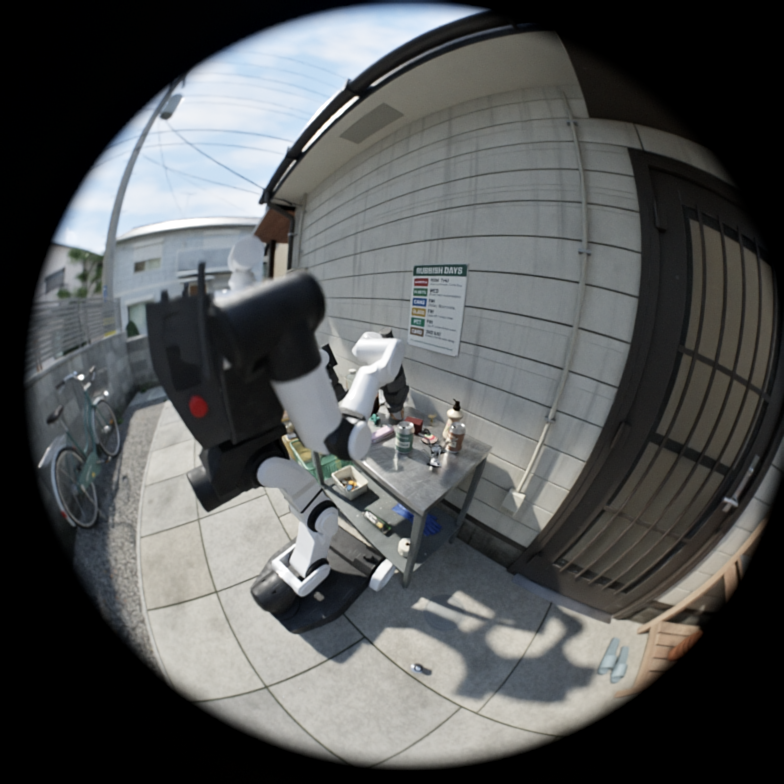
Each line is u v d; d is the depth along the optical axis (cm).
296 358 27.1
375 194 103.9
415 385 116.8
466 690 30.3
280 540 102.6
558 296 60.5
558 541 74.0
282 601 51.8
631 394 48.2
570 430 66.6
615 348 50.7
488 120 47.2
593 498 62.2
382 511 115.8
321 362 31.8
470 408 96.2
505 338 78.2
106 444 92.9
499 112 41.9
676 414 36.8
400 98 48.5
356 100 51.2
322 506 67.7
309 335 28.2
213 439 31.5
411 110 58.4
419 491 64.4
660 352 39.8
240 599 58.2
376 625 65.8
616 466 55.2
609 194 34.7
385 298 118.3
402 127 74.5
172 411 199.2
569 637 43.8
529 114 35.1
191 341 24.2
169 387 22.0
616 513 53.9
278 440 52.2
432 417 104.5
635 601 36.1
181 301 20.8
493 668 40.0
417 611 74.9
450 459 80.1
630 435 50.9
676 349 35.1
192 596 43.7
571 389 64.3
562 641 43.2
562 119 28.4
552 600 69.9
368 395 50.0
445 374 101.8
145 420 162.9
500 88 31.6
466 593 84.3
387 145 86.2
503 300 74.9
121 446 106.6
